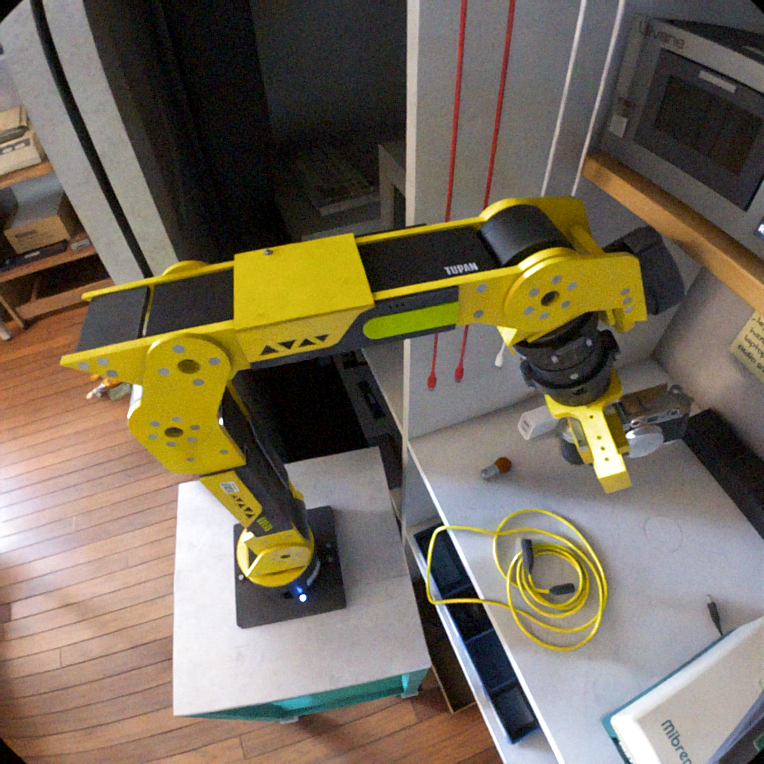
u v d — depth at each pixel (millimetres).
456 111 292
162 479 1489
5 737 953
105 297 258
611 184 362
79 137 345
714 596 506
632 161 343
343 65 1028
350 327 247
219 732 1029
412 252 268
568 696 451
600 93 316
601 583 526
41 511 1410
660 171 322
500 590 527
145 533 1368
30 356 1875
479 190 385
